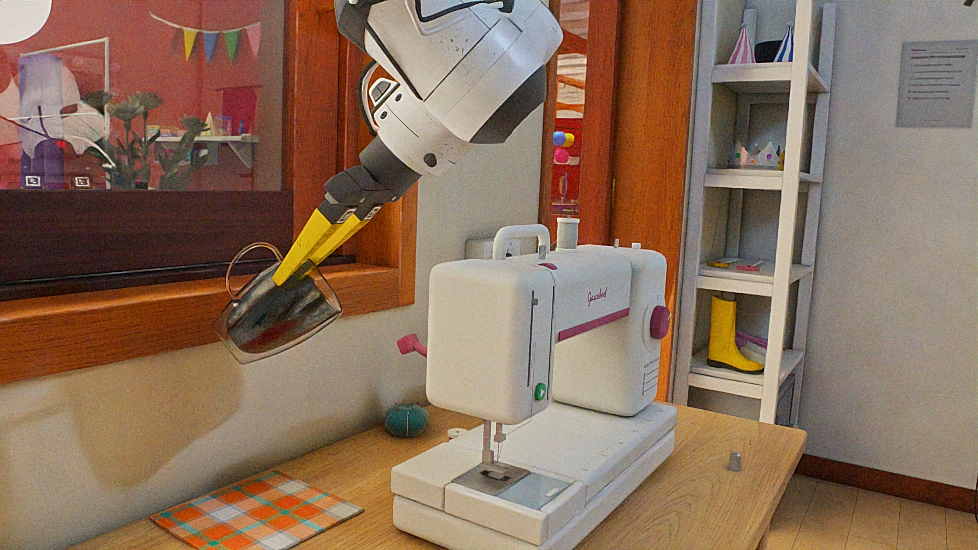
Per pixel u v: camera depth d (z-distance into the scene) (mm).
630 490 806
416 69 510
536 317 633
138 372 712
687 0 2114
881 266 2516
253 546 665
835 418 2647
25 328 601
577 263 739
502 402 628
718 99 2475
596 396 891
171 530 685
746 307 2802
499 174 1272
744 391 2233
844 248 2582
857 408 2600
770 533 2241
